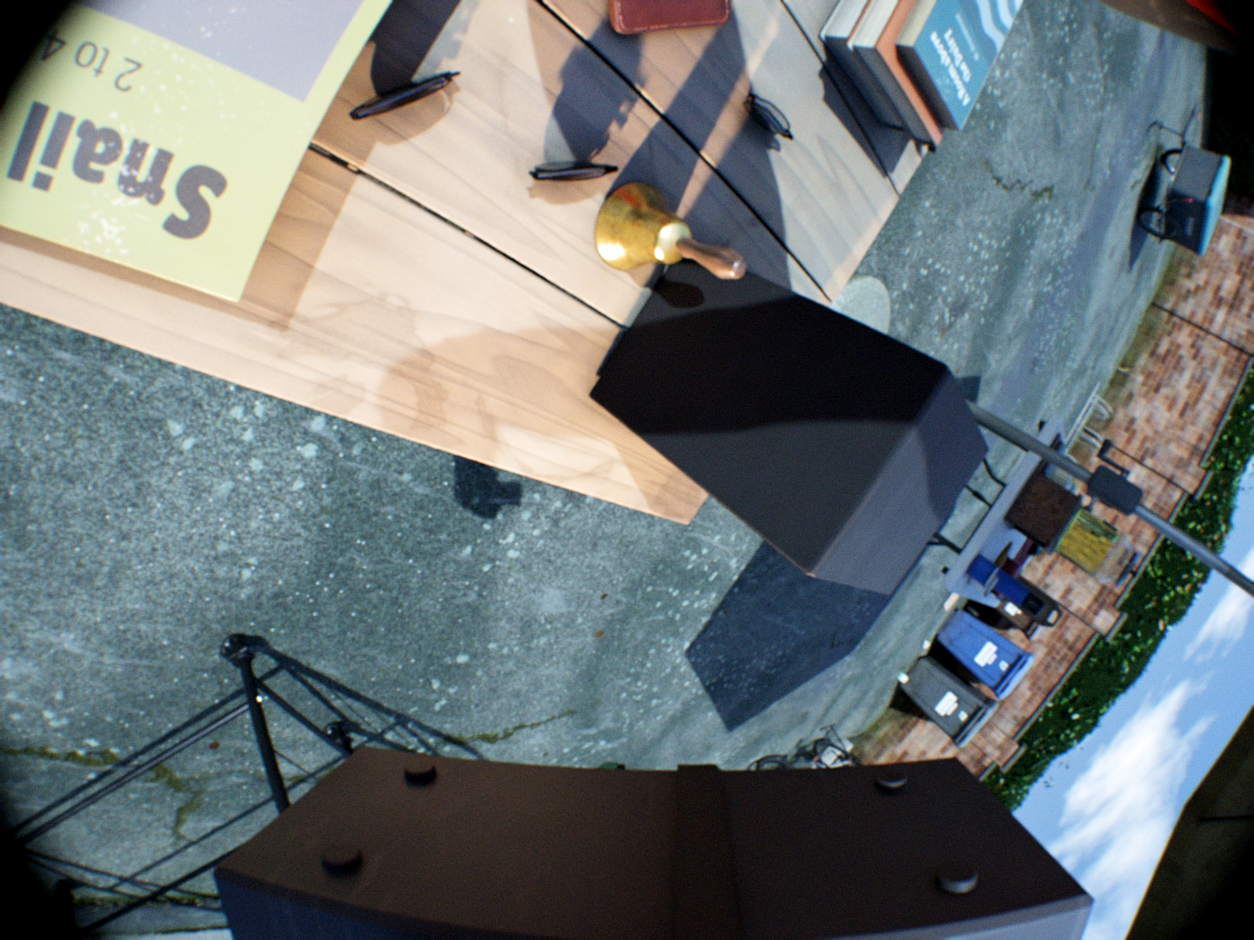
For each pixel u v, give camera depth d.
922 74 0.428
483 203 0.370
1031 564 6.318
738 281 0.435
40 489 0.800
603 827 0.089
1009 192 2.292
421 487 1.347
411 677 1.644
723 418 0.414
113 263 0.250
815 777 0.104
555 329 0.457
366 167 0.314
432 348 0.403
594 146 0.393
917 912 0.062
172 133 0.198
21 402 0.720
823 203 0.557
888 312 2.003
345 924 0.062
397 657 1.572
